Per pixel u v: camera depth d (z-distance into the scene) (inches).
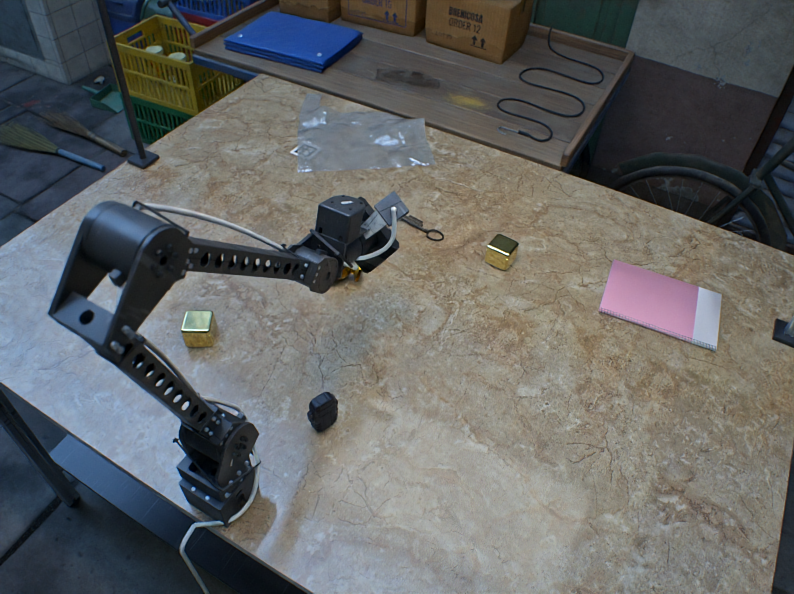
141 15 136.15
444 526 38.40
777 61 89.83
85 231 22.94
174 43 125.58
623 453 42.31
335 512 38.79
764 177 77.68
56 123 134.39
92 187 60.75
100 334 22.49
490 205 60.73
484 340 48.93
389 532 38.02
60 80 146.19
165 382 28.03
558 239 57.62
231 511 37.39
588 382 46.43
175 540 63.12
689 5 91.46
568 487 40.46
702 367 47.73
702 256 56.80
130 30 118.25
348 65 89.09
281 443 42.03
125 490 66.65
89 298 50.48
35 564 69.12
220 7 118.81
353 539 37.63
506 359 47.69
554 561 37.02
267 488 39.73
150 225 22.70
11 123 134.01
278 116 70.79
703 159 80.92
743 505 39.73
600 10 102.42
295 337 48.47
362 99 82.40
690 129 103.69
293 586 60.49
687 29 93.84
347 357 47.31
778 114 95.77
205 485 35.46
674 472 41.37
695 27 93.03
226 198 60.10
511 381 46.28
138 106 122.50
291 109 71.95
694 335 49.55
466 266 54.65
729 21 89.92
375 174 63.58
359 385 45.57
